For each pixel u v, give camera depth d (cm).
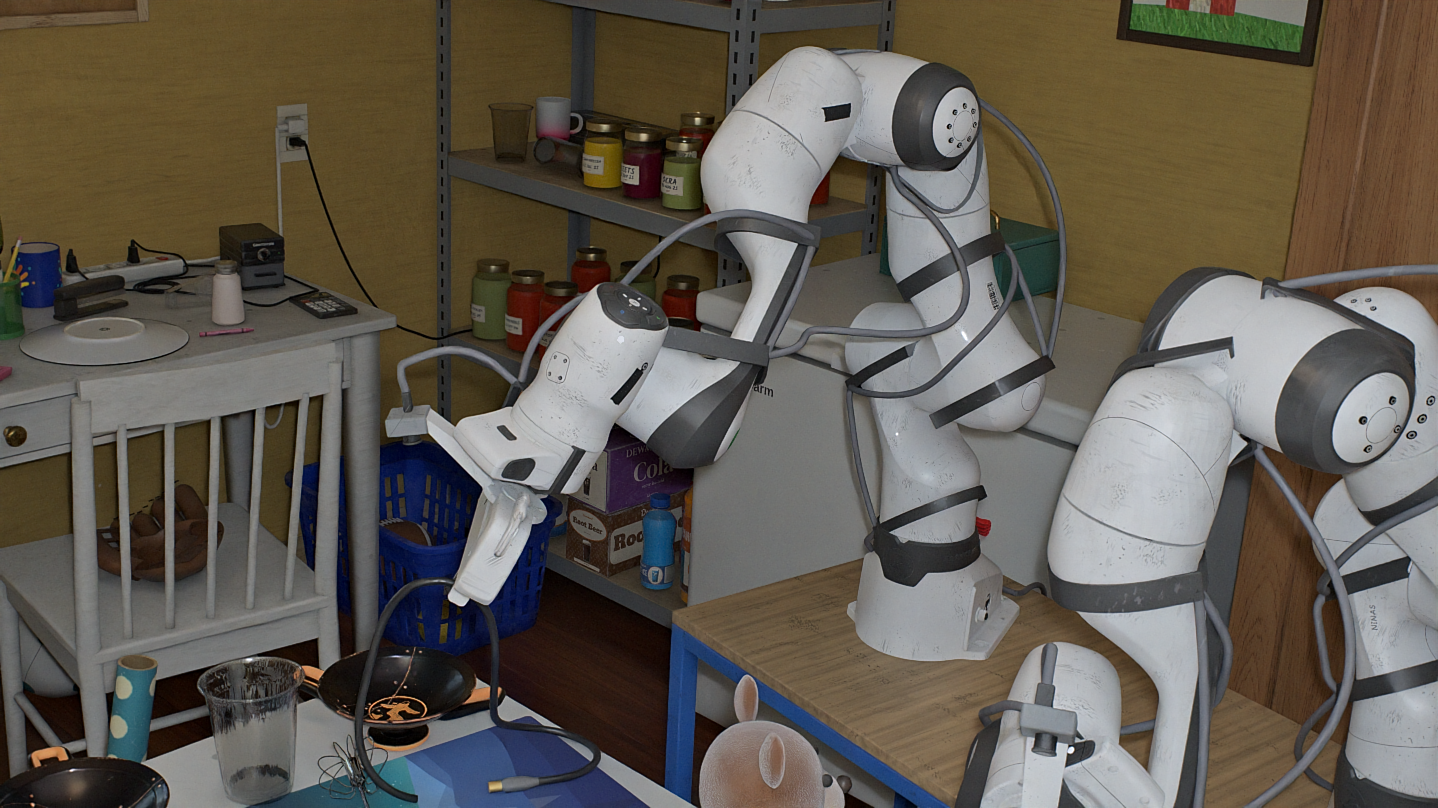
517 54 387.6
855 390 195.8
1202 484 122.2
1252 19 283.6
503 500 150.6
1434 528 136.0
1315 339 120.5
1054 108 314.4
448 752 172.5
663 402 154.9
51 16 307.3
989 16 320.3
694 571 316.3
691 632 203.8
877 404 194.3
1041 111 316.5
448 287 387.4
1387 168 214.4
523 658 349.8
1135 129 303.7
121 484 240.7
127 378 235.2
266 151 348.2
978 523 202.9
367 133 364.4
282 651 347.6
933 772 174.4
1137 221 307.0
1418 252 213.6
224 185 343.4
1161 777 129.5
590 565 367.6
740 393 156.6
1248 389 122.8
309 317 309.0
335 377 254.7
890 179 182.1
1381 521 137.8
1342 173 218.2
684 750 211.1
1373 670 148.2
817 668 194.4
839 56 174.3
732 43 307.7
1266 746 182.7
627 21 388.3
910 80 166.5
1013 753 124.1
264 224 352.3
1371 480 135.0
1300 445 120.1
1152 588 123.6
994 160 326.0
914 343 189.5
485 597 147.4
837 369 276.5
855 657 197.4
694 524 313.8
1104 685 130.1
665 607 352.6
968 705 188.0
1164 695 127.9
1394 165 213.5
